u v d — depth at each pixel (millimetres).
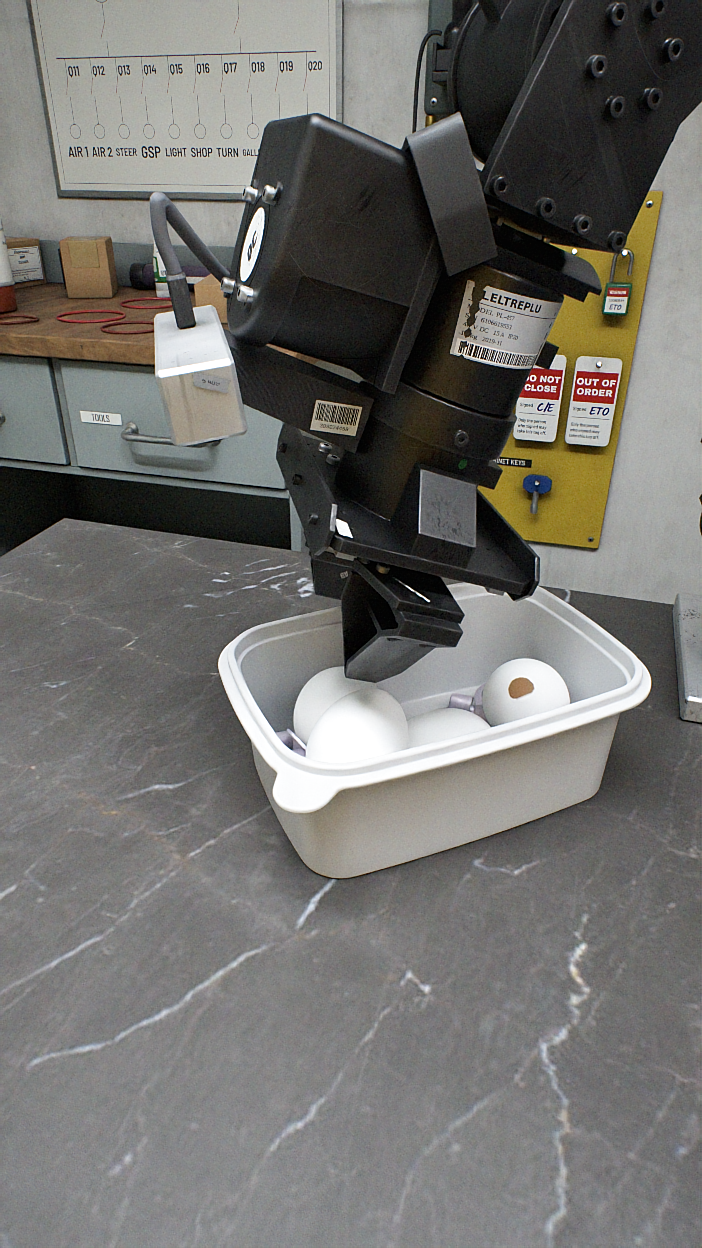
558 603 410
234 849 351
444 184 239
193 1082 262
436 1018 282
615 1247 223
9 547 1487
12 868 341
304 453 320
